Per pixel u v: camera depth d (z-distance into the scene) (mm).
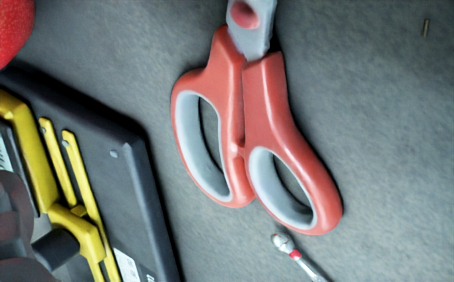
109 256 562
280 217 430
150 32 432
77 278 629
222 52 385
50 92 508
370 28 339
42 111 511
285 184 435
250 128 404
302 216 427
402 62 339
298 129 400
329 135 392
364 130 376
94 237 538
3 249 249
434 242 389
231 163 431
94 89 497
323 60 367
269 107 387
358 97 366
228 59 385
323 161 406
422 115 349
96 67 482
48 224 655
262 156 417
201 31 406
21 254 251
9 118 508
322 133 394
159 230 520
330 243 440
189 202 504
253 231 479
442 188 366
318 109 387
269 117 391
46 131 513
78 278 627
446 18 313
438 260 395
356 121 376
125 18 438
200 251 530
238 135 420
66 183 538
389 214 398
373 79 355
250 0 359
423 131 354
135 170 487
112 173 500
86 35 470
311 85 380
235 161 430
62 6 468
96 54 475
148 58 446
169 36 424
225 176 439
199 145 451
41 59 516
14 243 250
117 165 491
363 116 371
